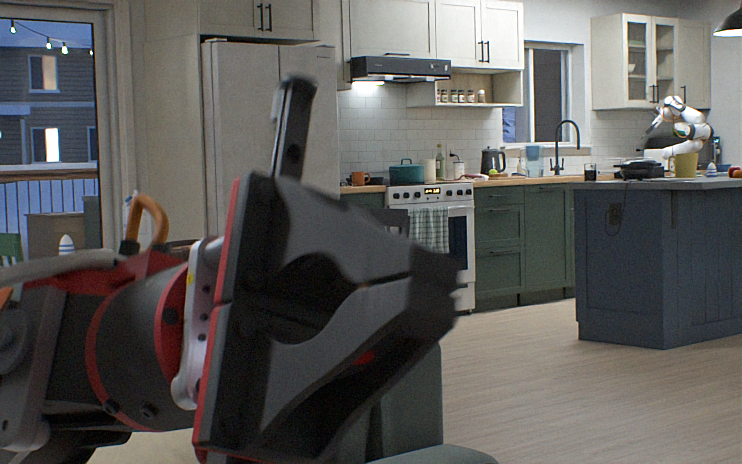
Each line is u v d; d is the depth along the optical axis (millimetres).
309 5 6965
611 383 5450
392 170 7924
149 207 467
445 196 7665
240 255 349
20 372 425
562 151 9413
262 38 6781
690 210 6441
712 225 6587
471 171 8743
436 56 8025
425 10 7951
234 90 6443
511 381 5563
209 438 329
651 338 6376
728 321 6719
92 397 424
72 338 431
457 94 8604
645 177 6607
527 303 8399
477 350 6476
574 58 9648
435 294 307
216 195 6471
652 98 9652
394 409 1932
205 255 366
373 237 318
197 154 6529
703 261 6541
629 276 6468
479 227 7958
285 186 357
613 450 4224
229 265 350
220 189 6426
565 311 7980
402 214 4774
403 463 1848
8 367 417
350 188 7159
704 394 5149
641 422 4649
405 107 8284
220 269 354
